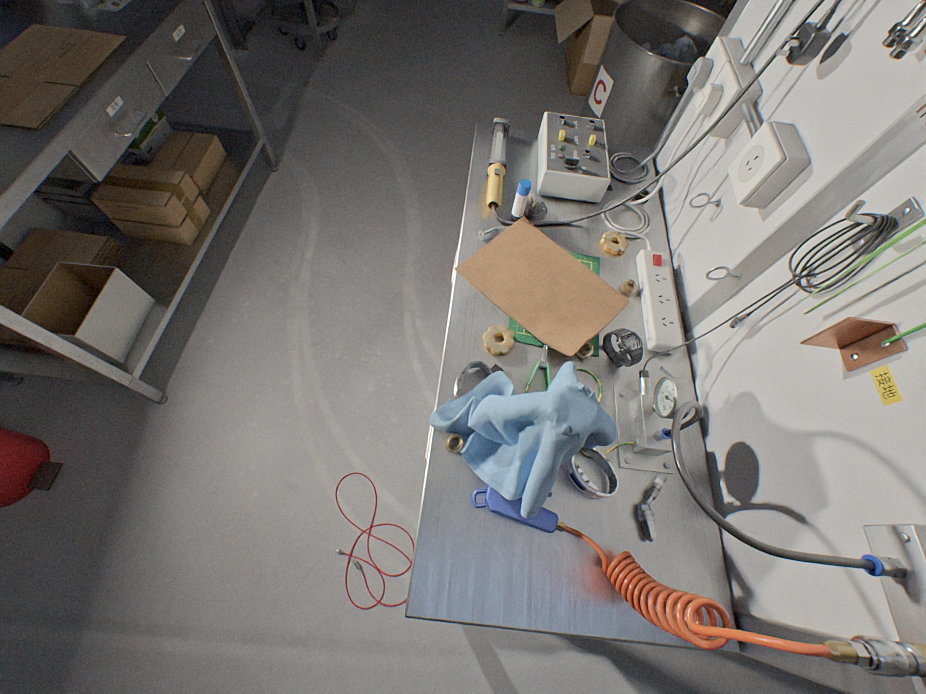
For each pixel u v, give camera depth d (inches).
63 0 47.17
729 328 25.04
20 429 53.73
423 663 45.60
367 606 47.71
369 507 52.79
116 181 55.17
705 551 22.68
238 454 54.55
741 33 27.56
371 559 49.89
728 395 24.34
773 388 20.99
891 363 15.42
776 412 20.60
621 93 74.95
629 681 46.32
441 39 108.39
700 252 29.23
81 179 42.51
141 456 53.42
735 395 23.74
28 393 56.03
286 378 60.14
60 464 50.56
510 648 46.91
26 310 45.20
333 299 67.25
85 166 41.00
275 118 87.67
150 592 46.59
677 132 34.99
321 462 54.94
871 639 11.65
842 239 18.14
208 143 65.35
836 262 18.30
